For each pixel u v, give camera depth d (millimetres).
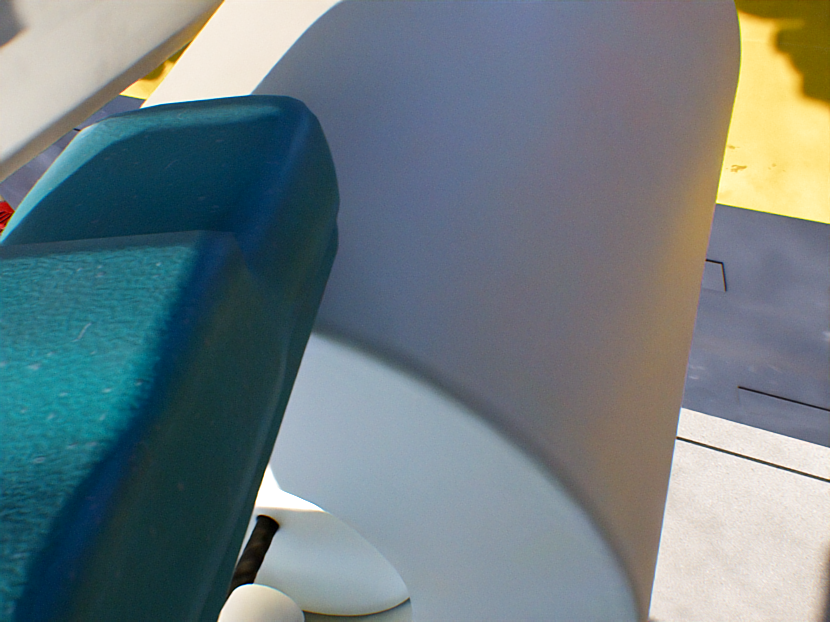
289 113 84
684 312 124
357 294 91
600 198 113
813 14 426
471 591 105
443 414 89
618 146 119
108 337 54
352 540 117
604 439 98
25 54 346
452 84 112
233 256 62
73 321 56
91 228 73
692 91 140
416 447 93
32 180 835
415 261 95
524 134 111
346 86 110
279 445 98
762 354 580
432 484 96
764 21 437
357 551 118
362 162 102
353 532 116
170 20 396
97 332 55
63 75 360
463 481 94
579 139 115
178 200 74
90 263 61
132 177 77
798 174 470
